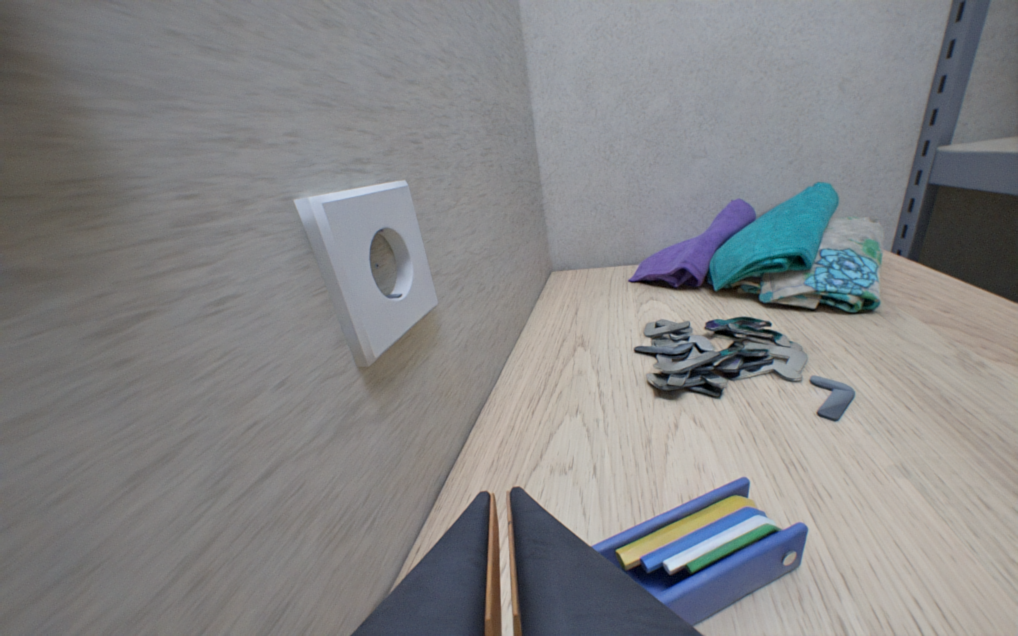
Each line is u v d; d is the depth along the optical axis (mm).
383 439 212
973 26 473
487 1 419
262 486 141
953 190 549
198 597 119
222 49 133
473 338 342
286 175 157
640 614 53
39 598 87
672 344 386
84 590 95
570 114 621
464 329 324
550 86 610
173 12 119
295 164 162
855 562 184
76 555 93
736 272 455
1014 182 407
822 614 167
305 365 162
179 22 121
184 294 119
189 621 116
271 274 148
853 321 386
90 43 100
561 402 337
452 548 76
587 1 554
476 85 376
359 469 192
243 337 137
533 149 616
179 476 115
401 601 62
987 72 491
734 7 520
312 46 173
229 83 135
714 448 262
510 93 496
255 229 143
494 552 78
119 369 103
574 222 693
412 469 238
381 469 209
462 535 81
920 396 277
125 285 105
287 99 159
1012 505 197
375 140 216
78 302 96
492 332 392
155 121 113
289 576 151
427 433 258
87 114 99
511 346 454
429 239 271
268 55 151
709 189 620
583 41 575
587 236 698
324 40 181
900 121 530
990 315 358
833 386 296
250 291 140
